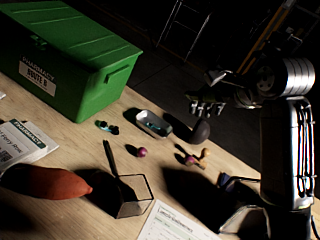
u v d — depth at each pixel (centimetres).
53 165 69.3
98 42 84.4
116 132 86.9
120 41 91.7
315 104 493.8
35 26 76.4
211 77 38.3
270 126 39.7
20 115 78.0
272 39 374.2
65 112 83.6
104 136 84.9
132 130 92.6
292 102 37.3
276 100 38.2
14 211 56.9
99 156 77.8
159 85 314.0
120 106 100.6
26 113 79.5
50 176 59.1
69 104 81.1
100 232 60.6
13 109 78.7
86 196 66.2
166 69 355.9
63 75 76.8
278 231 38.8
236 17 586.8
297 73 36.4
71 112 82.3
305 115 37.8
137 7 524.6
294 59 37.4
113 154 80.5
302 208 38.0
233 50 558.0
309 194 38.0
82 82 74.6
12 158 61.5
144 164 82.4
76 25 87.7
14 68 85.2
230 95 47.2
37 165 61.3
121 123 93.2
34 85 84.5
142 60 348.2
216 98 50.7
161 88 310.3
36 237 54.6
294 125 37.2
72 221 60.1
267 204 40.7
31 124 75.7
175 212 72.9
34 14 81.9
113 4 480.0
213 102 51.6
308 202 38.4
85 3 427.7
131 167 79.3
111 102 98.4
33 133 69.4
